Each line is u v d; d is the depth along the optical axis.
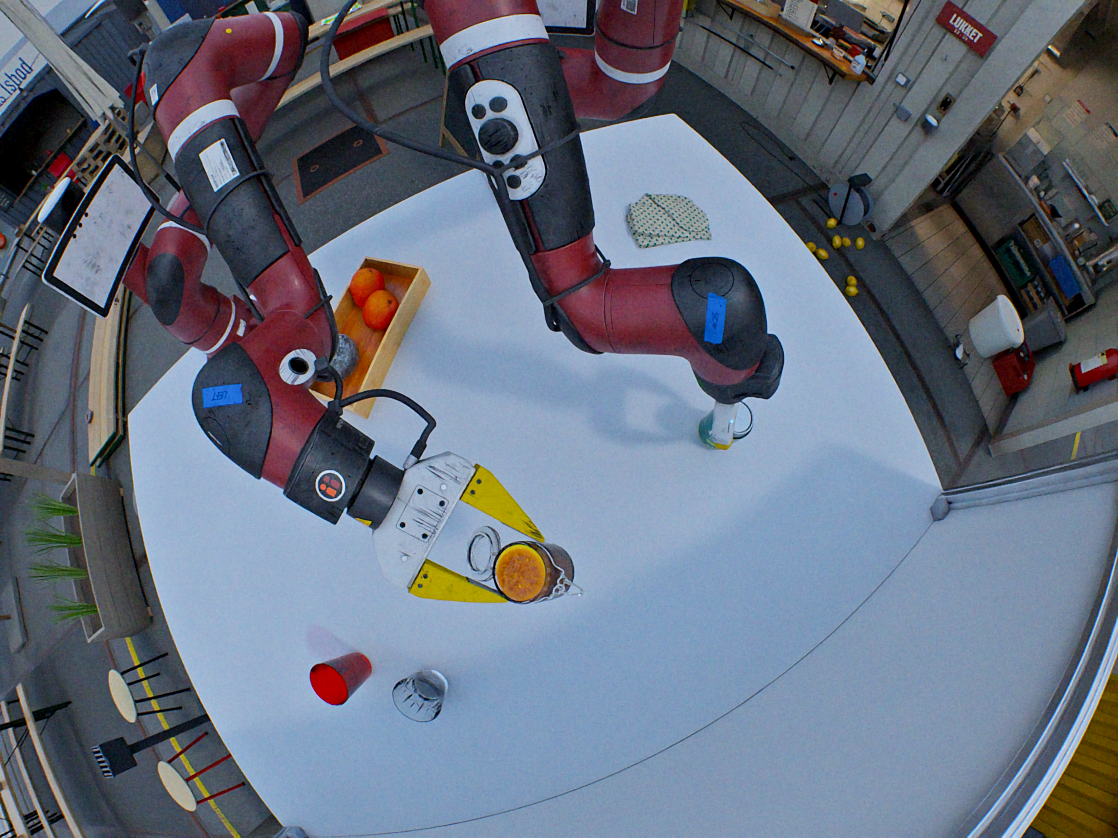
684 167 0.878
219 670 0.572
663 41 0.314
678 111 2.180
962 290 1.936
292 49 0.258
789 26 1.272
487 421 0.719
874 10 1.573
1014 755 0.107
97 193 0.233
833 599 0.642
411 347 0.751
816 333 0.772
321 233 1.906
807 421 0.725
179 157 0.198
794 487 0.695
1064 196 1.058
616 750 0.578
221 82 0.193
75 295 0.249
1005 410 1.708
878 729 0.309
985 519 0.491
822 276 0.810
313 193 1.992
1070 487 0.287
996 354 1.821
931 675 0.317
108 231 0.285
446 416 0.720
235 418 0.242
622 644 0.631
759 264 0.809
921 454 0.711
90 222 0.240
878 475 0.700
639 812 0.419
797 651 0.619
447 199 0.842
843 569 0.655
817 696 0.476
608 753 0.576
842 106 1.526
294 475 0.252
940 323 1.843
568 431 0.716
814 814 0.244
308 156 2.104
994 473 1.606
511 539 0.673
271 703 0.567
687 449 0.711
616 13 0.275
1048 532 0.290
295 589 0.637
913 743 0.239
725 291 0.306
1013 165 1.283
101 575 1.052
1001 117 1.241
